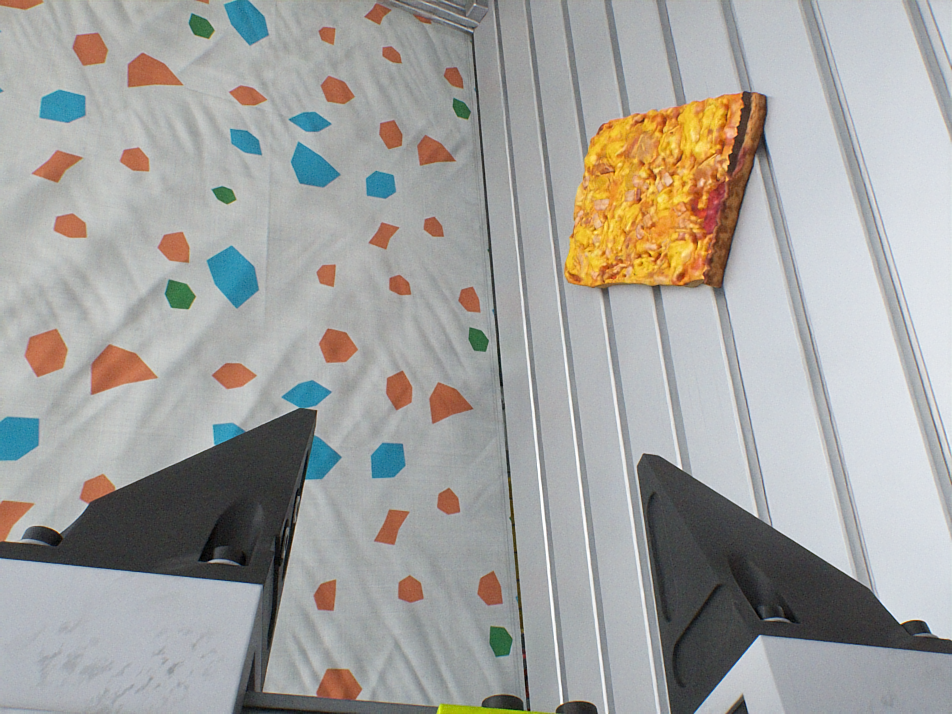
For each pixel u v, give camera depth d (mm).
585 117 623
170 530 122
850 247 397
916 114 374
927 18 388
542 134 685
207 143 624
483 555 621
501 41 782
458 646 583
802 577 143
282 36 702
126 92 603
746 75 488
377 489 594
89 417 508
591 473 560
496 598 613
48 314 518
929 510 345
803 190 427
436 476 624
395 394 631
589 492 559
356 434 601
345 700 116
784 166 440
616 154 557
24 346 503
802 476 405
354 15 756
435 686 563
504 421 1468
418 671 561
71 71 586
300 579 541
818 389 410
